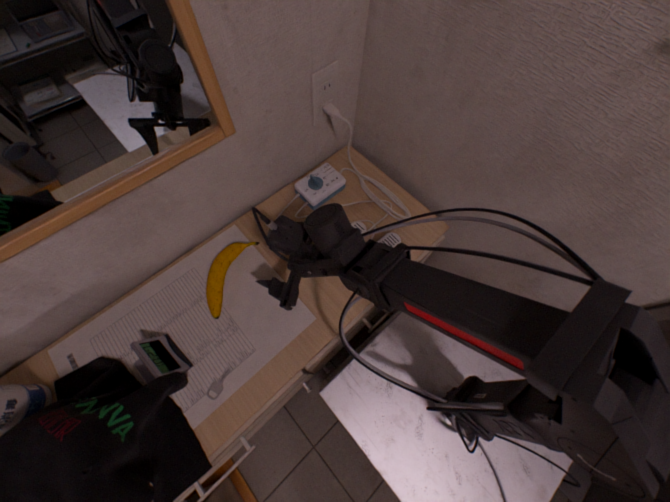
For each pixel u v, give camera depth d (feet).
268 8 1.274
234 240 2.068
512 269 2.079
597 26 1.028
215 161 1.672
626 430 0.548
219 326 1.797
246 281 1.933
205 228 2.034
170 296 1.872
